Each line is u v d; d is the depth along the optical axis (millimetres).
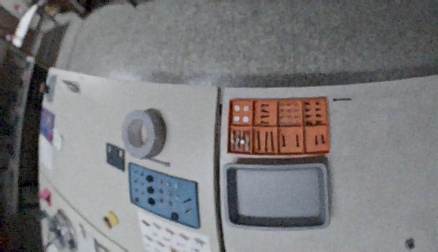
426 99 451
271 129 427
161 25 1486
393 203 325
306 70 1290
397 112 440
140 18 1535
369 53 1343
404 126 421
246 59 1331
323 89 477
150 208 279
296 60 1326
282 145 402
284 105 455
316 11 1523
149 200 290
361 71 1280
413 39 1395
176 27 1471
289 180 368
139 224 241
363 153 397
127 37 1432
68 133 324
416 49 1352
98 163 309
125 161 337
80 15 1500
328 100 463
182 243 242
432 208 297
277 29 1446
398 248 248
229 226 304
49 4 1495
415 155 381
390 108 447
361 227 301
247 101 457
